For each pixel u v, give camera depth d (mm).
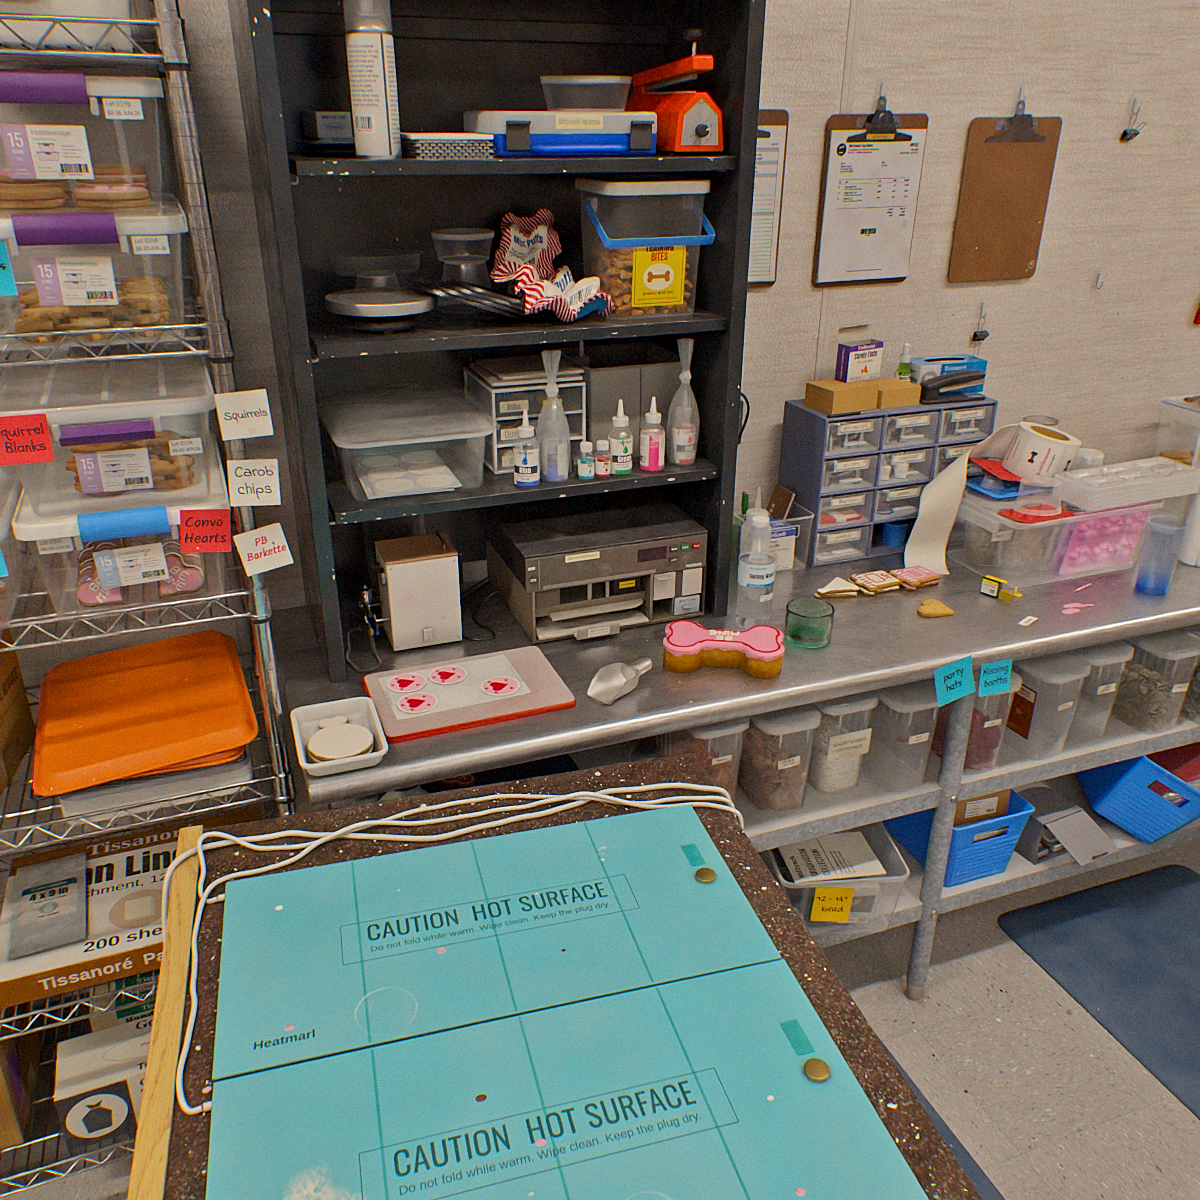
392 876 1337
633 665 1714
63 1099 1760
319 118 1549
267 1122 1016
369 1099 1039
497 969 1194
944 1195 961
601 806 1486
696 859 1368
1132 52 2203
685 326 1730
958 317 2307
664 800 1491
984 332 2327
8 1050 1793
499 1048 1094
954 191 2181
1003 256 2272
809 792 2061
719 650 1771
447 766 1537
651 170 1609
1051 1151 1981
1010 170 2195
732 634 1790
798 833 1980
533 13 1736
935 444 2168
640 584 1919
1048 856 2334
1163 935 2471
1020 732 2172
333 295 1631
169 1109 1033
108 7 1214
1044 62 2139
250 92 1472
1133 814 2338
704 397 1880
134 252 1298
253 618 1500
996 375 2408
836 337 2216
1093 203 2317
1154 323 2515
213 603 1960
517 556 1828
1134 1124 2036
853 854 2170
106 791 1552
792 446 2180
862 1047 1109
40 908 1784
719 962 1205
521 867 1353
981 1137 2005
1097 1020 2258
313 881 1328
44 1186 1913
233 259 1744
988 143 2152
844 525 2172
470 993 1162
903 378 2204
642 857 1372
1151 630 1981
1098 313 2442
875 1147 994
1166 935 2471
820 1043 1102
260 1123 1015
